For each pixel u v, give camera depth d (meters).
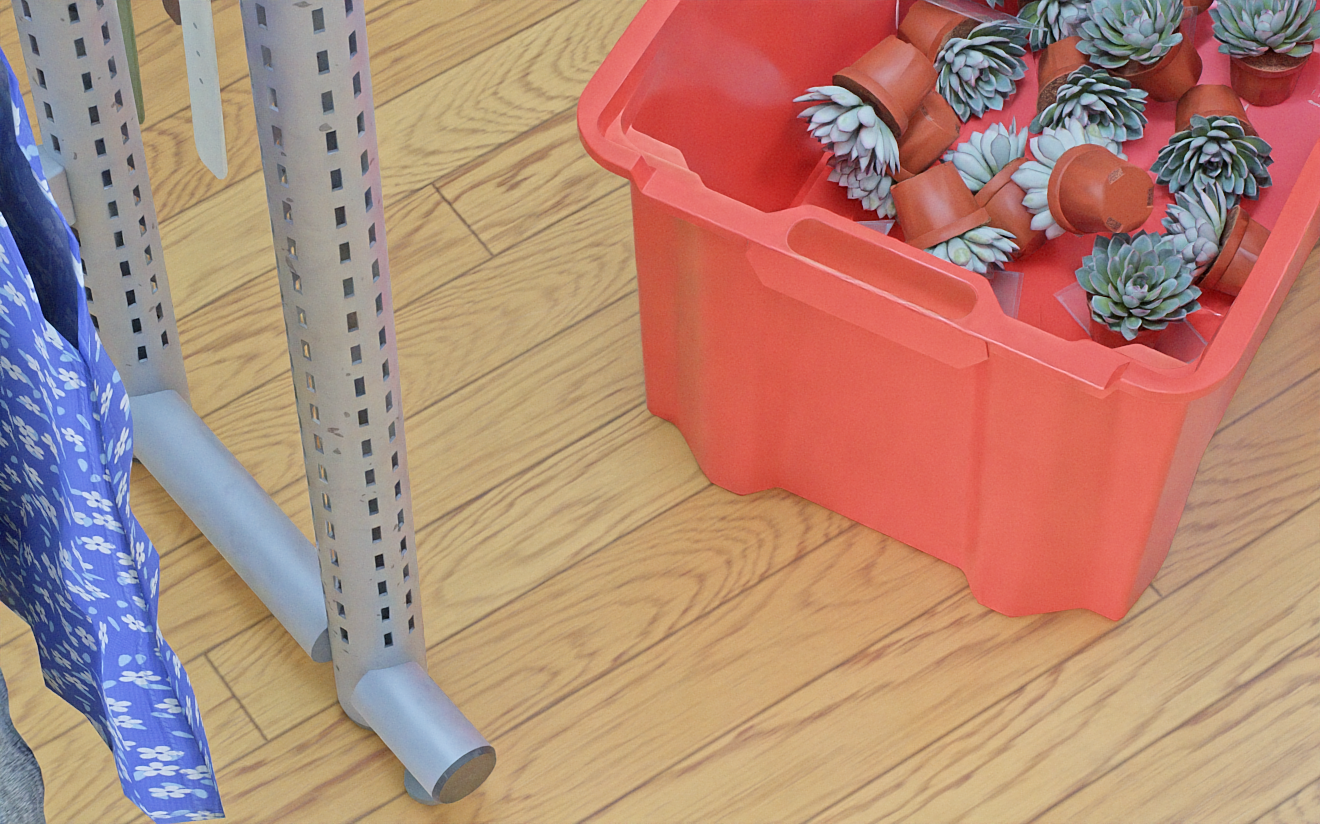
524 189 2.368
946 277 1.926
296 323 1.781
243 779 2.135
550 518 2.223
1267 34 2.293
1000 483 2.034
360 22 1.595
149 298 2.113
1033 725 2.118
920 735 2.119
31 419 1.312
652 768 2.120
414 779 2.115
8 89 1.208
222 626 2.196
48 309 1.327
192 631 2.195
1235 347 1.855
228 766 2.141
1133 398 1.940
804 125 2.298
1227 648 2.137
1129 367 1.853
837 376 2.072
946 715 2.126
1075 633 2.151
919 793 2.098
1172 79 2.309
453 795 2.055
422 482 2.244
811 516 2.210
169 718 1.451
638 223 2.078
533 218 2.354
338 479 1.894
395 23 2.456
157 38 2.463
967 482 2.086
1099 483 2.022
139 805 1.524
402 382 2.288
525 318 2.309
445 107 2.411
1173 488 2.035
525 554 2.210
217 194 2.383
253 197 2.380
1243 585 2.161
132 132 1.991
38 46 1.904
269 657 2.181
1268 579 2.162
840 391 2.084
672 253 2.082
